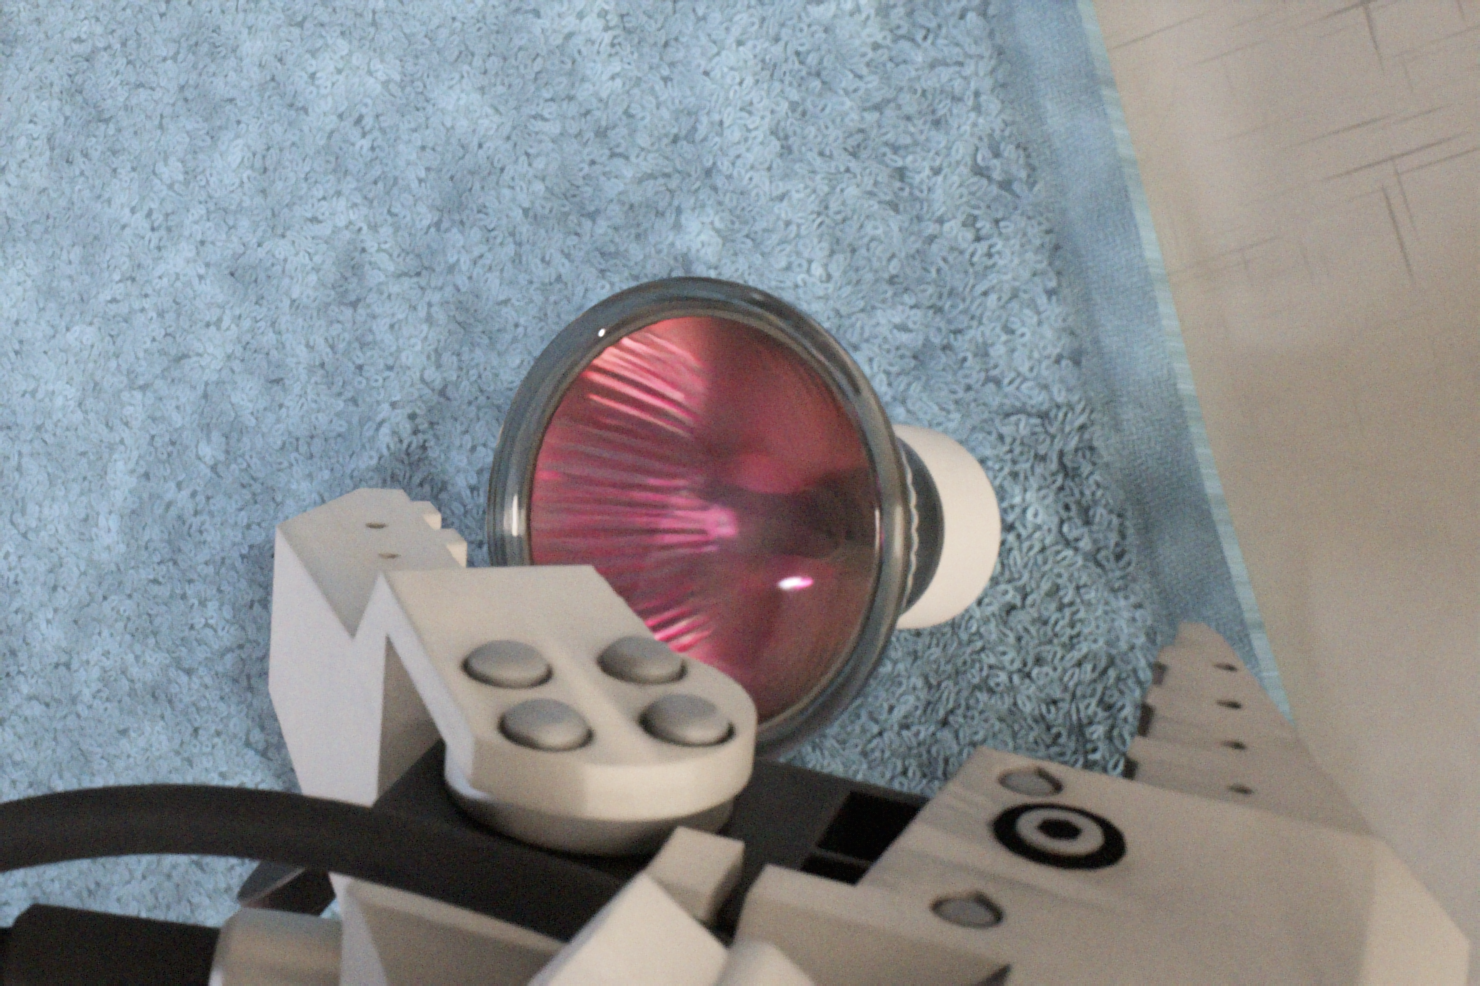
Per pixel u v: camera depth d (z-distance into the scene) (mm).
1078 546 295
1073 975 157
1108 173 297
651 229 341
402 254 372
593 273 347
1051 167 302
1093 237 297
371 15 381
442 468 362
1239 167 291
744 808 185
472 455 359
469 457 359
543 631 195
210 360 397
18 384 429
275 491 384
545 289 353
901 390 313
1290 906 166
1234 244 290
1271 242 287
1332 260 282
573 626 196
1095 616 292
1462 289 272
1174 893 167
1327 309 282
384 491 263
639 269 342
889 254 316
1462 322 272
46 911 188
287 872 302
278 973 181
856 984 160
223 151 400
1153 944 160
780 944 162
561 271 351
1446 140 275
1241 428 287
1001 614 300
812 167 325
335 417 378
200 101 405
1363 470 277
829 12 326
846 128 322
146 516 403
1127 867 170
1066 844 171
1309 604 280
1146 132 299
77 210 423
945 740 304
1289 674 280
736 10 336
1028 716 297
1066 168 301
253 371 390
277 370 387
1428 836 269
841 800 186
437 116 370
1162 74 298
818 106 325
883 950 160
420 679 193
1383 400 277
